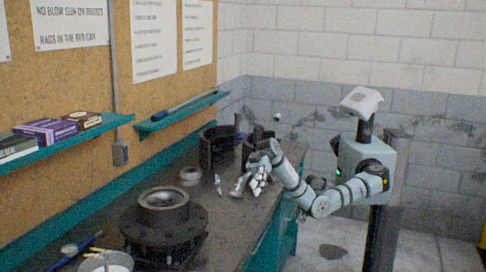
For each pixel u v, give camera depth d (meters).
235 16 3.178
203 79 2.685
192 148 2.599
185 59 2.392
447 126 3.128
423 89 3.114
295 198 1.420
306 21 3.272
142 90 1.995
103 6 1.636
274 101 3.546
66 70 1.489
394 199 1.853
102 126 1.467
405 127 3.234
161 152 2.277
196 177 2.117
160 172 2.200
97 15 1.608
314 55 3.322
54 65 1.431
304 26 3.287
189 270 1.385
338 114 3.388
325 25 3.230
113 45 1.696
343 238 3.282
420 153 3.250
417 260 3.023
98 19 1.617
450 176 3.220
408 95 3.163
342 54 3.246
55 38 1.416
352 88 3.293
